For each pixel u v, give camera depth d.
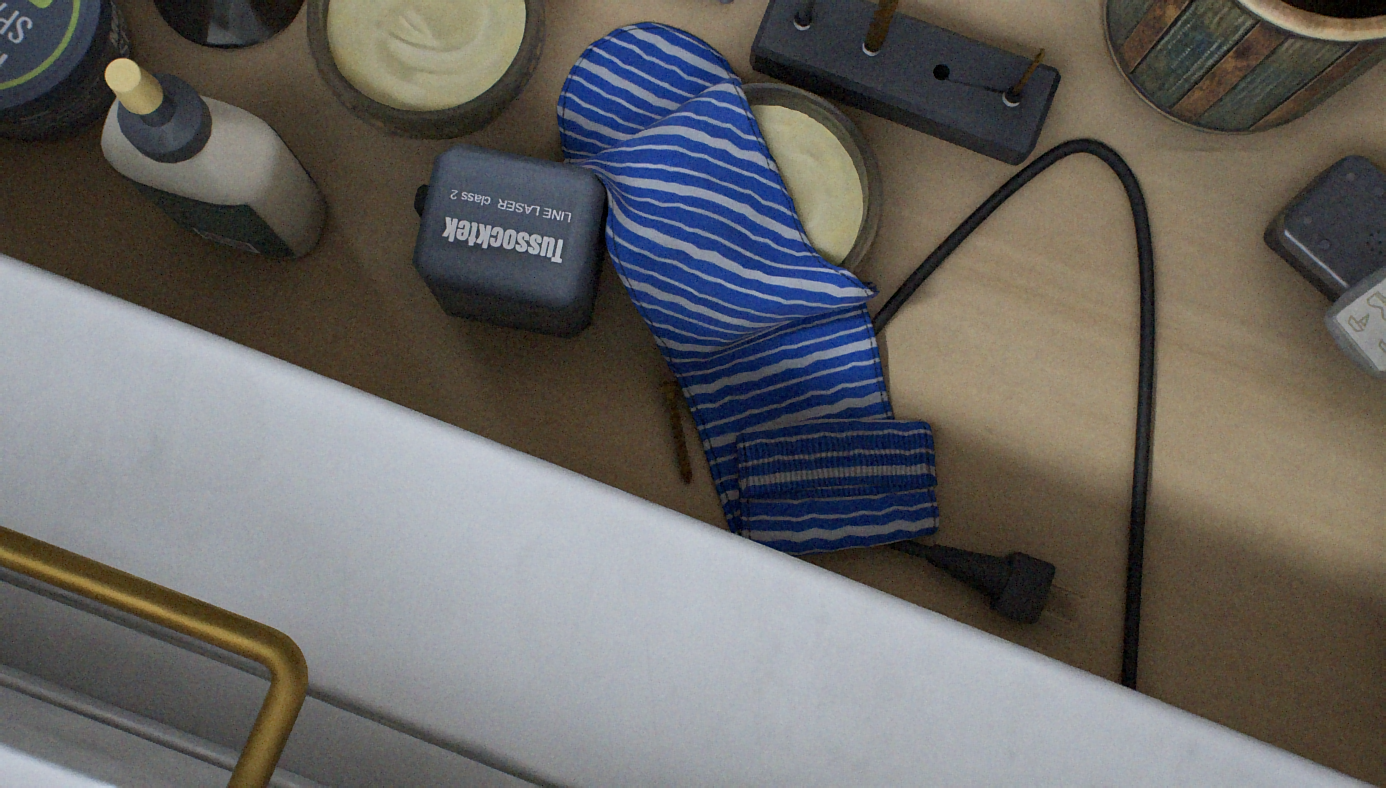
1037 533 0.711
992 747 0.460
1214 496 0.714
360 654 0.462
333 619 0.463
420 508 0.468
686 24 0.744
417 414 0.474
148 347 0.474
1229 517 0.712
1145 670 0.702
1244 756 0.460
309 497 0.468
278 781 0.439
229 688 0.460
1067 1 0.747
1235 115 0.701
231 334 0.720
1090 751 0.460
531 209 0.650
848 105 0.735
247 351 0.476
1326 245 0.704
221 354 0.474
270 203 0.646
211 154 0.614
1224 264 0.729
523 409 0.717
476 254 0.647
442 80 0.697
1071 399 0.719
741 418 0.714
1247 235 0.731
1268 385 0.721
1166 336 0.724
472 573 0.465
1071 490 0.713
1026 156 0.721
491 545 0.467
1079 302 0.726
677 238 0.663
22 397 0.472
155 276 0.724
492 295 0.652
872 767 0.458
